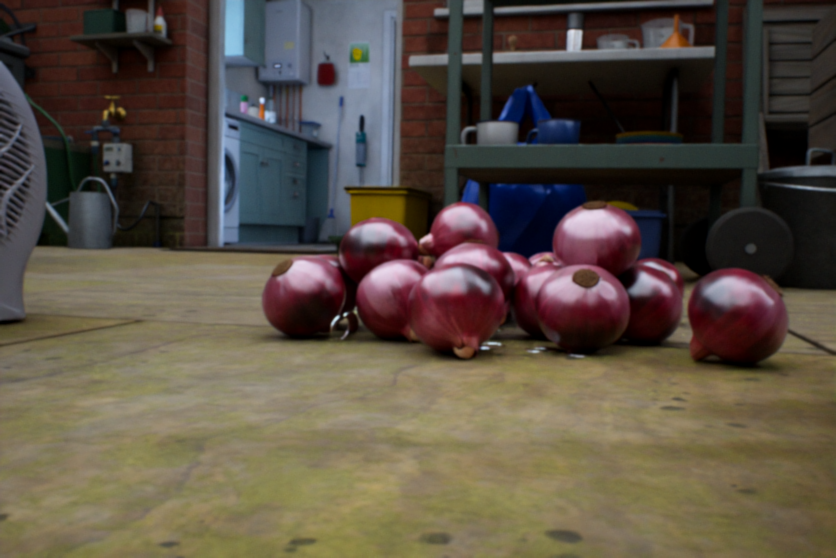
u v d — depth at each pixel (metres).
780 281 1.479
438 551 0.203
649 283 0.594
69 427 0.321
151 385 0.413
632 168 1.427
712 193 1.790
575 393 0.416
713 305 0.501
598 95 2.900
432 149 3.391
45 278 1.286
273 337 0.615
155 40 3.552
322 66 6.844
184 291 1.068
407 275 0.587
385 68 6.794
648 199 3.190
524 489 0.255
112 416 0.342
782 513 0.236
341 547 0.204
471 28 3.325
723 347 0.503
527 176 1.691
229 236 5.170
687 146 1.400
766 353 0.501
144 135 3.717
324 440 0.311
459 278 0.517
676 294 0.600
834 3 2.993
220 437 0.311
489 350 0.563
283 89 7.040
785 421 0.359
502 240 2.006
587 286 0.541
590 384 0.443
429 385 0.431
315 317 0.589
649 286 0.593
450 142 1.503
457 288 0.513
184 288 1.124
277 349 0.552
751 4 1.364
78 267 1.673
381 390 0.414
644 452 0.302
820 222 1.401
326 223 6.718
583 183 1.862
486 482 0.262
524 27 3.273
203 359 0.501
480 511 0.234
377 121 6.849
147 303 0.880
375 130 6.857
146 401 0.374
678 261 3.178
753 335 0.491
